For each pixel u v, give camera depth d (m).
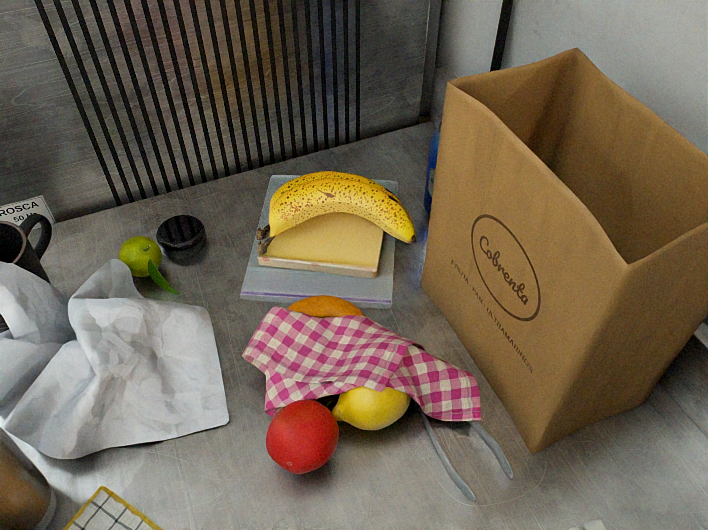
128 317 0.571
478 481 0.538
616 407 0.571
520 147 0.441
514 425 0.573
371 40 0.768
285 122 0.801
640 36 0.559
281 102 0.777
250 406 0.586
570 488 0.533
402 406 0.541
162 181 0.787
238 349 0.629
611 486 0.535
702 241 0.400
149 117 0.717
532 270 0.475
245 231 0.742
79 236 0.736
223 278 0.692
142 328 0.578
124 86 0.678
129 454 0.554
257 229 0.722
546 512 0.520
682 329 0.489
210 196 0.783
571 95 0.548
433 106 0.865
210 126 0.759
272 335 0.584
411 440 0.563
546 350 0.487
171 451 0.556
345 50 0.762
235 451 0.556
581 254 0.408
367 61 0.787
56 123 0.676
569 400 0.495
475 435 0.566
